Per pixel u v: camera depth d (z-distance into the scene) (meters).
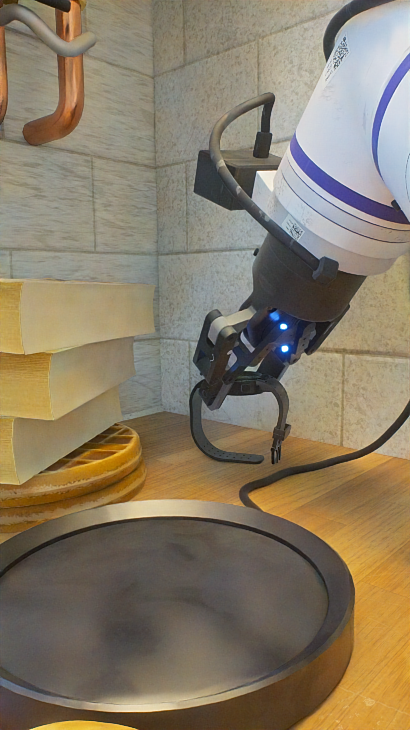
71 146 0.591
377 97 0.269
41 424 0.379
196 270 0.650
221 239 0.621
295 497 0.423
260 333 0.422
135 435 0.455
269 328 0.424
